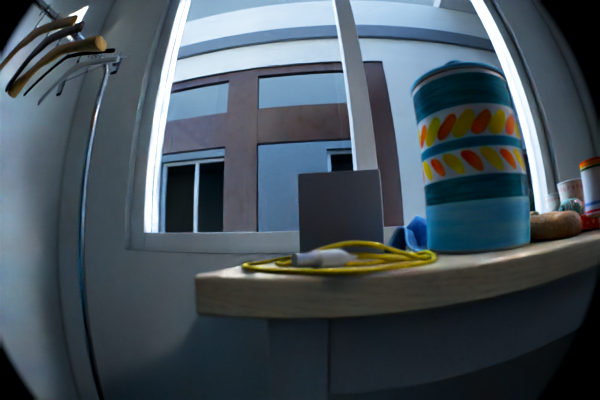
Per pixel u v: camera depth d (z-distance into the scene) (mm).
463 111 212
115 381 751
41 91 737
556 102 691
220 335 737
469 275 138
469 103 208
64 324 812
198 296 157
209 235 816
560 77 699
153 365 745
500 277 134
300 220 370
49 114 804
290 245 782
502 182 194
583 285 149
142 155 891
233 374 714
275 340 181
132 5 1024
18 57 568
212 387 713
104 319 790
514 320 161
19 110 637
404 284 143
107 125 904
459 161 217
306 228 367
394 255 265
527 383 559
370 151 793
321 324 179
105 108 921
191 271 776
